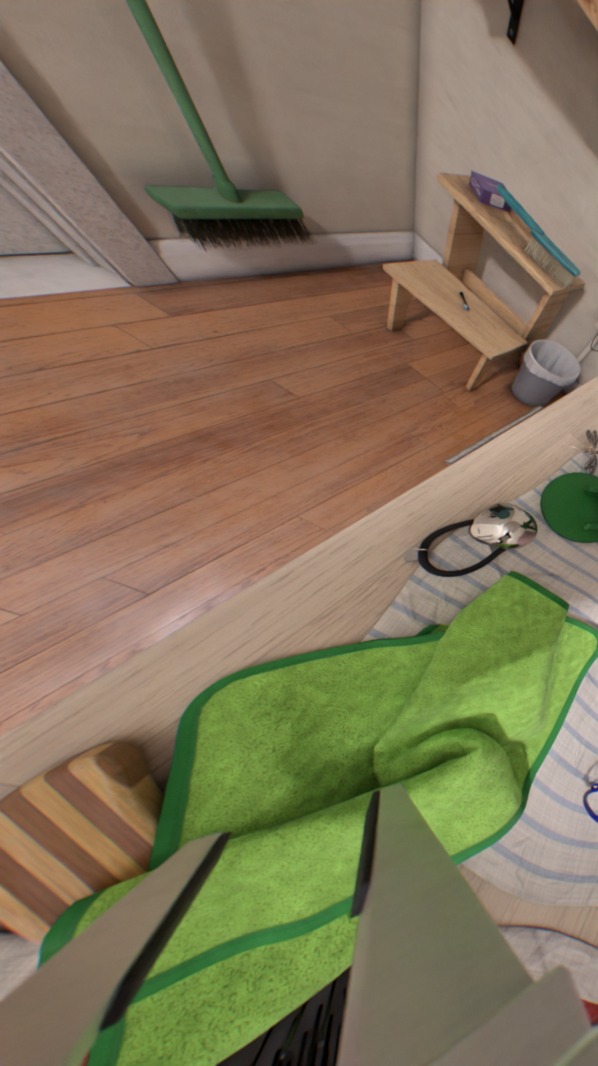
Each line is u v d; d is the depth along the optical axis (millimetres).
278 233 745
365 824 82
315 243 866
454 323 880
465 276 994
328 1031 96
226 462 703
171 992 88
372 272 1024
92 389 622
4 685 490
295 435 789
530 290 1045
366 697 140
